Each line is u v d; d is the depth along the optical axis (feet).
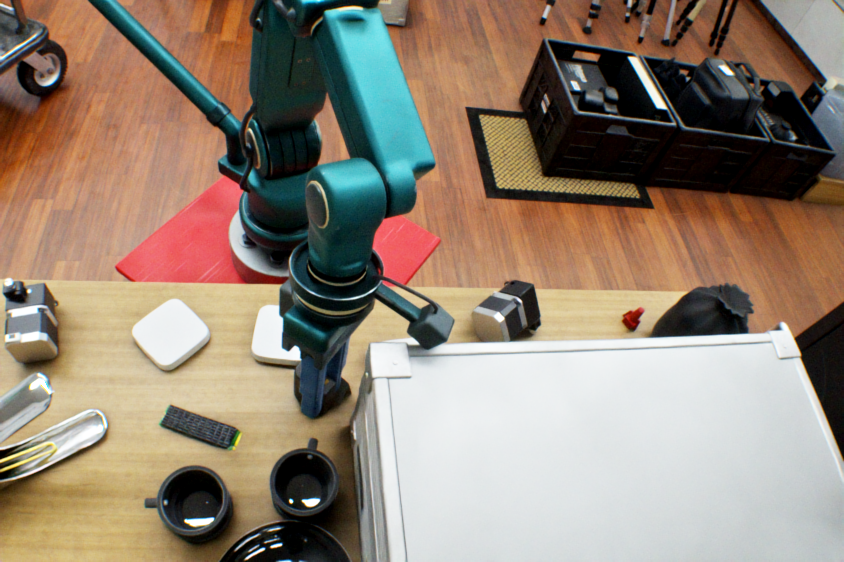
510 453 1.265
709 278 6.173
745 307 1.911
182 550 1.520
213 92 6.425
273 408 1.810
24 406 1.324
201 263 2.448
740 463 1.347
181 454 1.672
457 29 8.096
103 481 1.579
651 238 6.350
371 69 1.220
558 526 1.188
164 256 2.433
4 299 1.831
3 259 4.737
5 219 4.971
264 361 1.882
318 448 1.764
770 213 7.086
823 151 6.504
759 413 1.443
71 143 5.632
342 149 6.246
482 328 2.035
